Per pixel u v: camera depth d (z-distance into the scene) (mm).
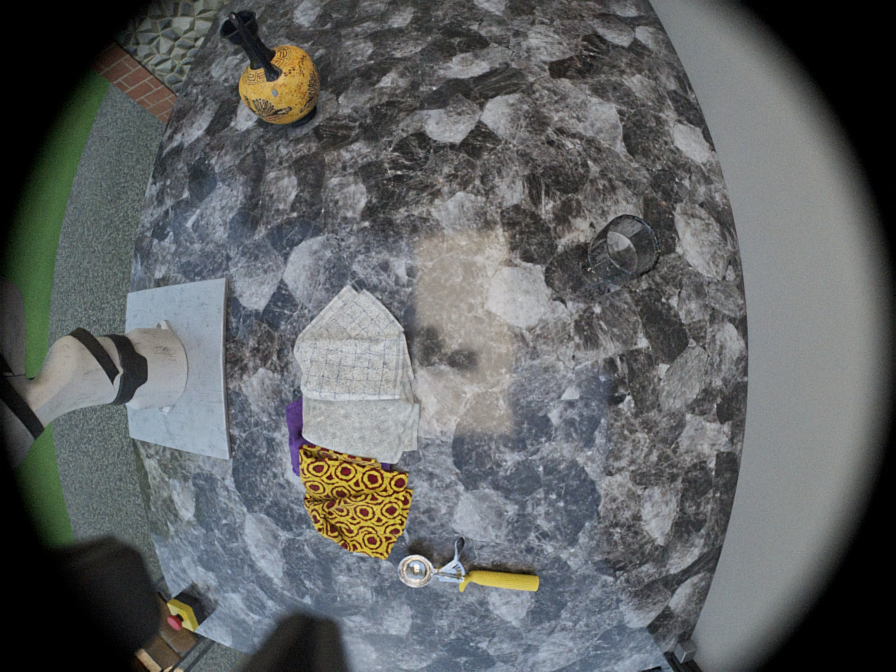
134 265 503
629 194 449
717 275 436
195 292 476
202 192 495
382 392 406
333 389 405
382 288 467
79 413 1378
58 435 1400
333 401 422
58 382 229
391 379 421
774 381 362
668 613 420
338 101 483
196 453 481
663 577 425
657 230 445
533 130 461
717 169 439
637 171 449
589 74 458
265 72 336
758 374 401
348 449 405
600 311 448
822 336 267
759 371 399
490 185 462
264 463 471
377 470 433
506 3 473
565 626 433
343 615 457
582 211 453
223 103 503
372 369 427
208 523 477
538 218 457
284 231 480
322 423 403
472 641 442
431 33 478
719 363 433
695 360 436
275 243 480
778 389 352
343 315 452
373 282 468
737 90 332
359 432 411
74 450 1380
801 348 307
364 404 421
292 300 475
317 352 419
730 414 428
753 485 379
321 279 473
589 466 443
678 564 424
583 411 446
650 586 426
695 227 441
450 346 459
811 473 264
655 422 438
